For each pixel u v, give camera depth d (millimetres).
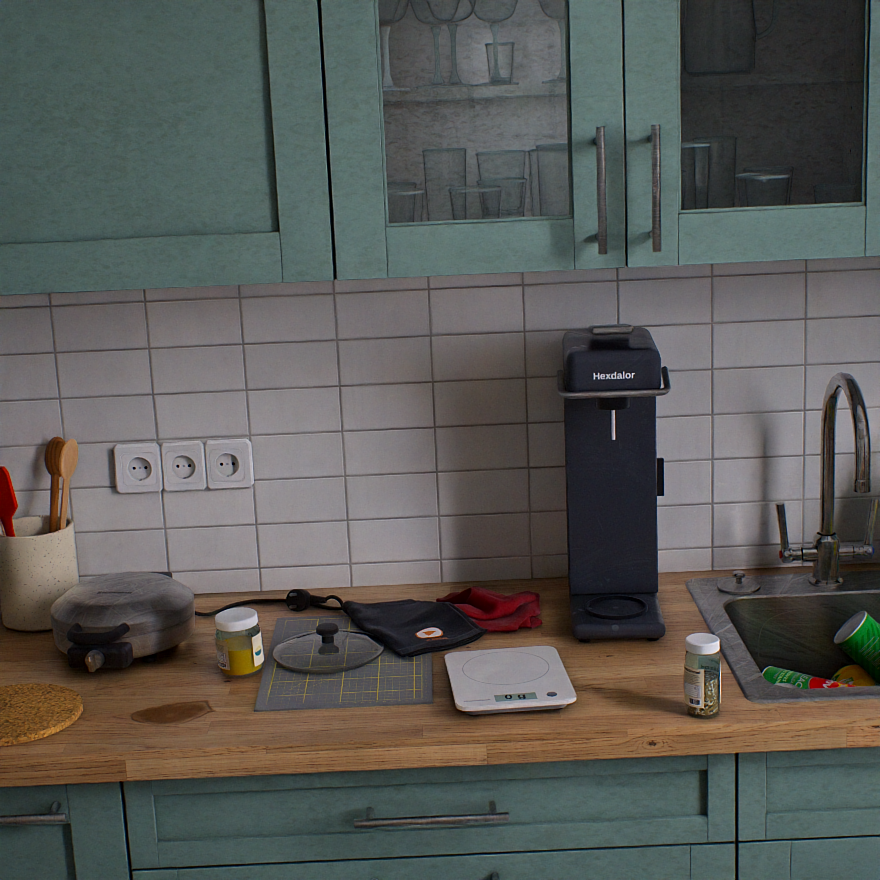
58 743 1983
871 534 2435
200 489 2493
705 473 2509
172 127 2060
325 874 2033
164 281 2100
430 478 2504
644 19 2029
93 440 2481
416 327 2446
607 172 2074
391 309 2439
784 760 2006
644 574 2353
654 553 2344
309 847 2024
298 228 2085
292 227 2085
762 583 2466
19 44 2032
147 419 2474
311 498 2509
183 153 2068
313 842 2023
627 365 2167
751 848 2034
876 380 2477
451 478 2505
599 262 2102
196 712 2060
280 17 2022
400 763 1957
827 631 2420
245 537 2522
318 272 2100
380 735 1965
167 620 2234
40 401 2465
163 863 2026
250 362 2455
